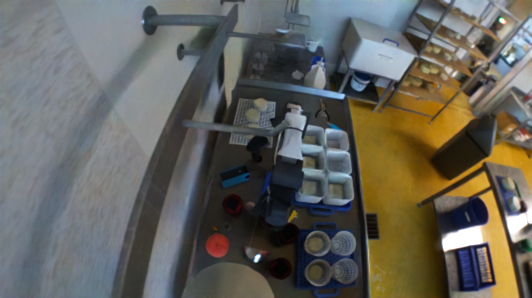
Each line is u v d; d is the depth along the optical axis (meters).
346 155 0.913
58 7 0.136
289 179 0.492
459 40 1.621
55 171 0.179
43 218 0.159
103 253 0.272
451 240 1.461
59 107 0.176
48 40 0.138
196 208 0.859
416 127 2.493
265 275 0.683
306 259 0.725
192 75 0.217
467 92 3.314
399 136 2.344
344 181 0.878
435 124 2.613
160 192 0.169
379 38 1.736
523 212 0.936
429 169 2.149
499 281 1.474
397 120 2.493
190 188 0.757
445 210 1.615
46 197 0.165
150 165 0.155
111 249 0.295
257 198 0.834
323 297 0.661
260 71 1.504
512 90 2.295
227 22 0.302
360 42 1.717
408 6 1.794
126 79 0.304
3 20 0.085
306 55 1.785
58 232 0.181
